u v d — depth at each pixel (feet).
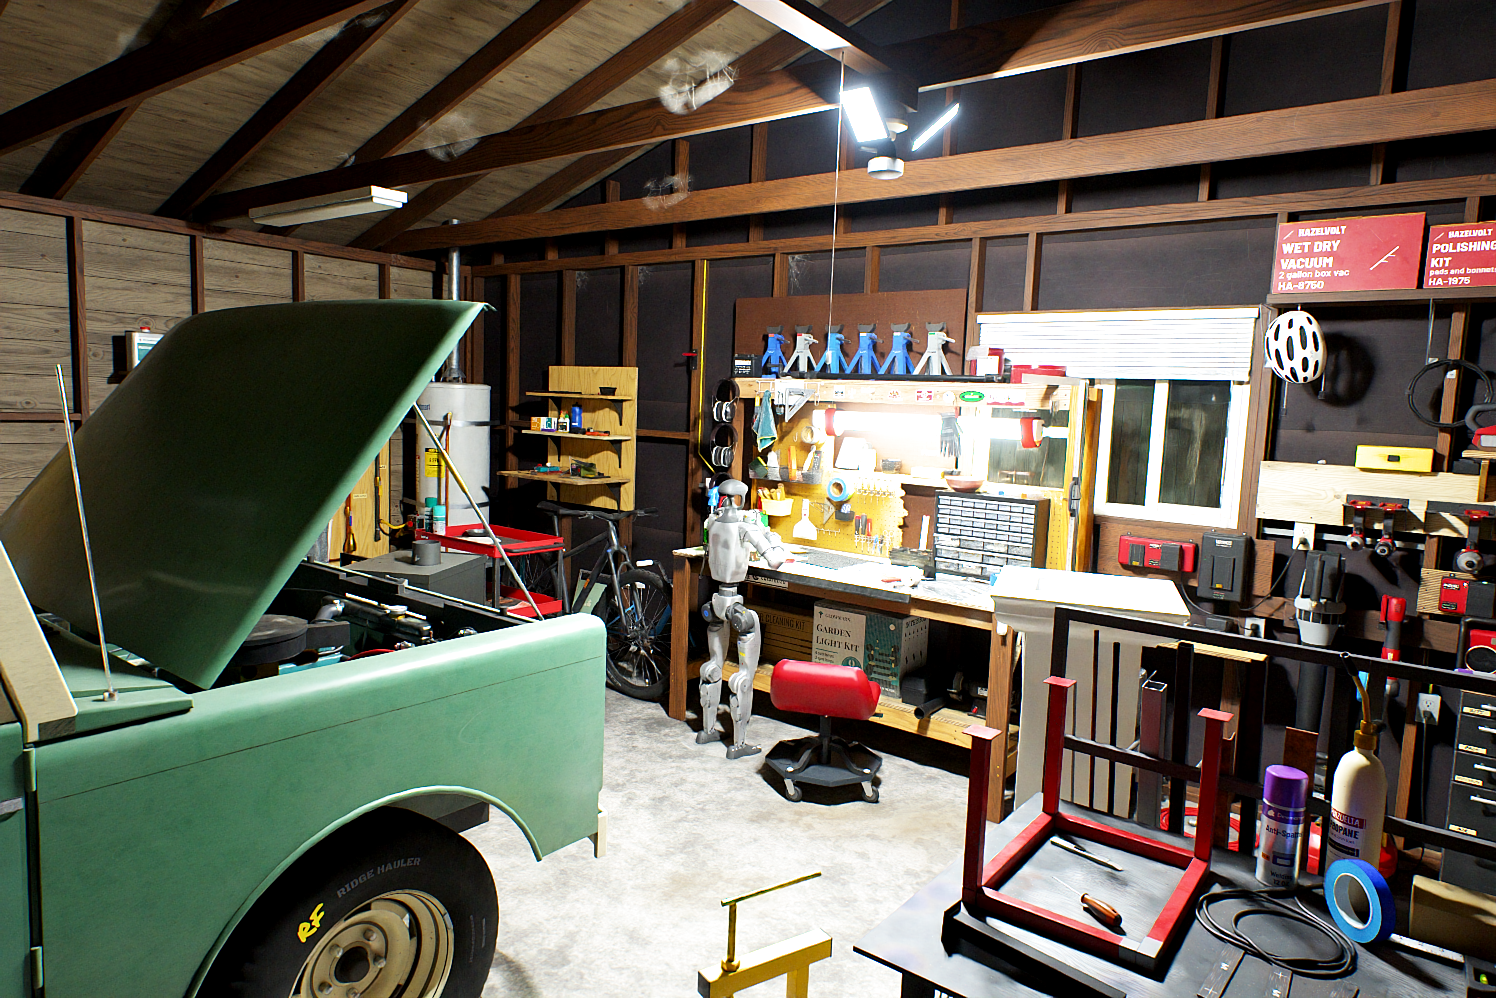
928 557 15.021
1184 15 7.447
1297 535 12.649
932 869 11.387
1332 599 12.257
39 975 5.163
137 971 5.564
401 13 13.519
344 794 6.494
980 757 4.947
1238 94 13.045
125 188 17.813
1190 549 13.265
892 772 14.320
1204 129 11.022
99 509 7.956
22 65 13.880
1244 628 12.807
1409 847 12.260
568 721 8.084
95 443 9.049
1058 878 5.355
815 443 16.594
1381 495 12.009
